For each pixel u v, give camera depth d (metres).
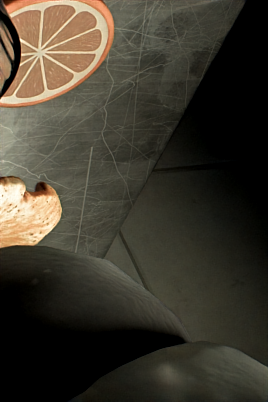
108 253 0.705
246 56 0.962
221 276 0.739
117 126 0.539
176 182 0.789
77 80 0.478
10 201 0.452
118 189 0.593
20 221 0.464
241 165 0.841
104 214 0.609
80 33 0.452
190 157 0.818
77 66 0.470
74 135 0.527
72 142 0.531
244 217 0.797
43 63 0.457
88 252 0.639
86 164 0.555
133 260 0.711
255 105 0.911
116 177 0.581
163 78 0.523
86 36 0.455
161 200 0.767
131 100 0.525
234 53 0.956
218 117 0.874
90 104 0.511
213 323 0.703
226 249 0.762
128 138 0.553
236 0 0.498
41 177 0.544
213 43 0.518
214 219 0.779
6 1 0.418
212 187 0.805
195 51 0.517
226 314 0.715
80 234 0.615
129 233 0.727
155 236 0.737
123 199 0.605
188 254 0.740
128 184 0.594
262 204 0.818
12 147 0.510
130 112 0.534
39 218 0.471
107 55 0.485
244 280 0.747
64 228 0.600
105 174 0.572
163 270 0.717
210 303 0.715
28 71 0.456
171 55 0.510
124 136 0.550
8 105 0.468
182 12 0.486
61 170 0.548
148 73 0.513
